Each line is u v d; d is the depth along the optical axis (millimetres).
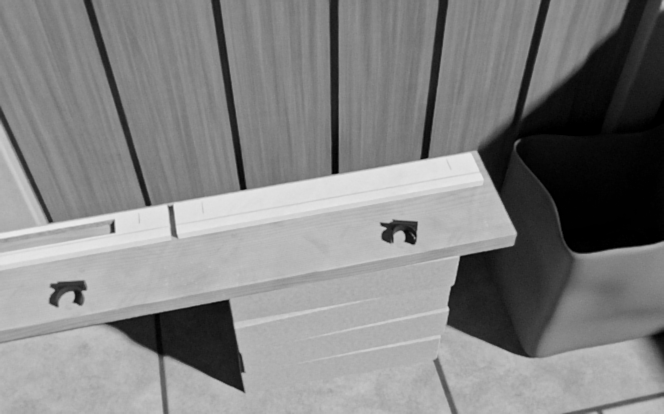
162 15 1264
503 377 1718
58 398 1706
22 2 1193
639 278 1502
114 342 1796
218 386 1718
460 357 1753
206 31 1319
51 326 1339
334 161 1638
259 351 1565
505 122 1660
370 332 1602
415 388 1705
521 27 1464
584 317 1620
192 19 1295
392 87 1496
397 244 1420
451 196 1493
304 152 1597
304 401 1690
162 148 1489
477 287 1876
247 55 1363
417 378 1721
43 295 1361
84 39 1280
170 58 1332
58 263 1406
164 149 1492
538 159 1697
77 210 1568
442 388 1705
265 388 1701
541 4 1432
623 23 1513
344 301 1490
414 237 1430
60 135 1410
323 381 1721
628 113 1665
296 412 1674
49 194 1517
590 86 1631
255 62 1378
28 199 1484
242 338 1503
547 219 1527
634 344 1766
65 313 1336
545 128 1686
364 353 1663
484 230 1438
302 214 1461
